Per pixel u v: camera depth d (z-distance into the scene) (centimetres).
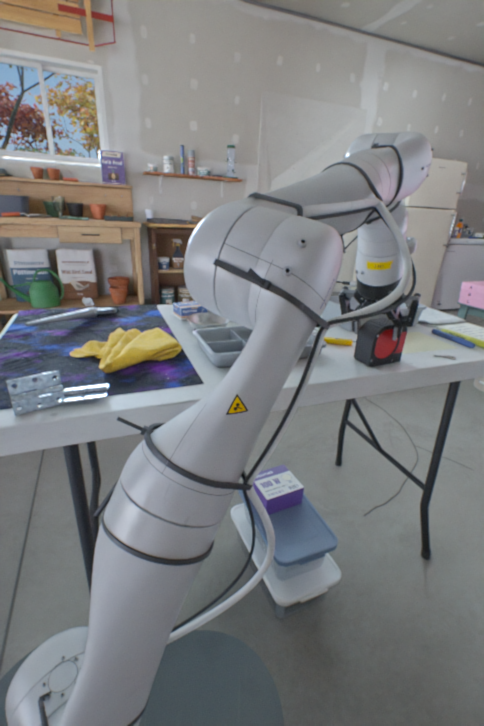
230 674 59.4
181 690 57.2
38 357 66.8
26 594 99.5
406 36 342.6
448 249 402.8
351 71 349.0
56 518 124.0
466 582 109.0
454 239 400.0
